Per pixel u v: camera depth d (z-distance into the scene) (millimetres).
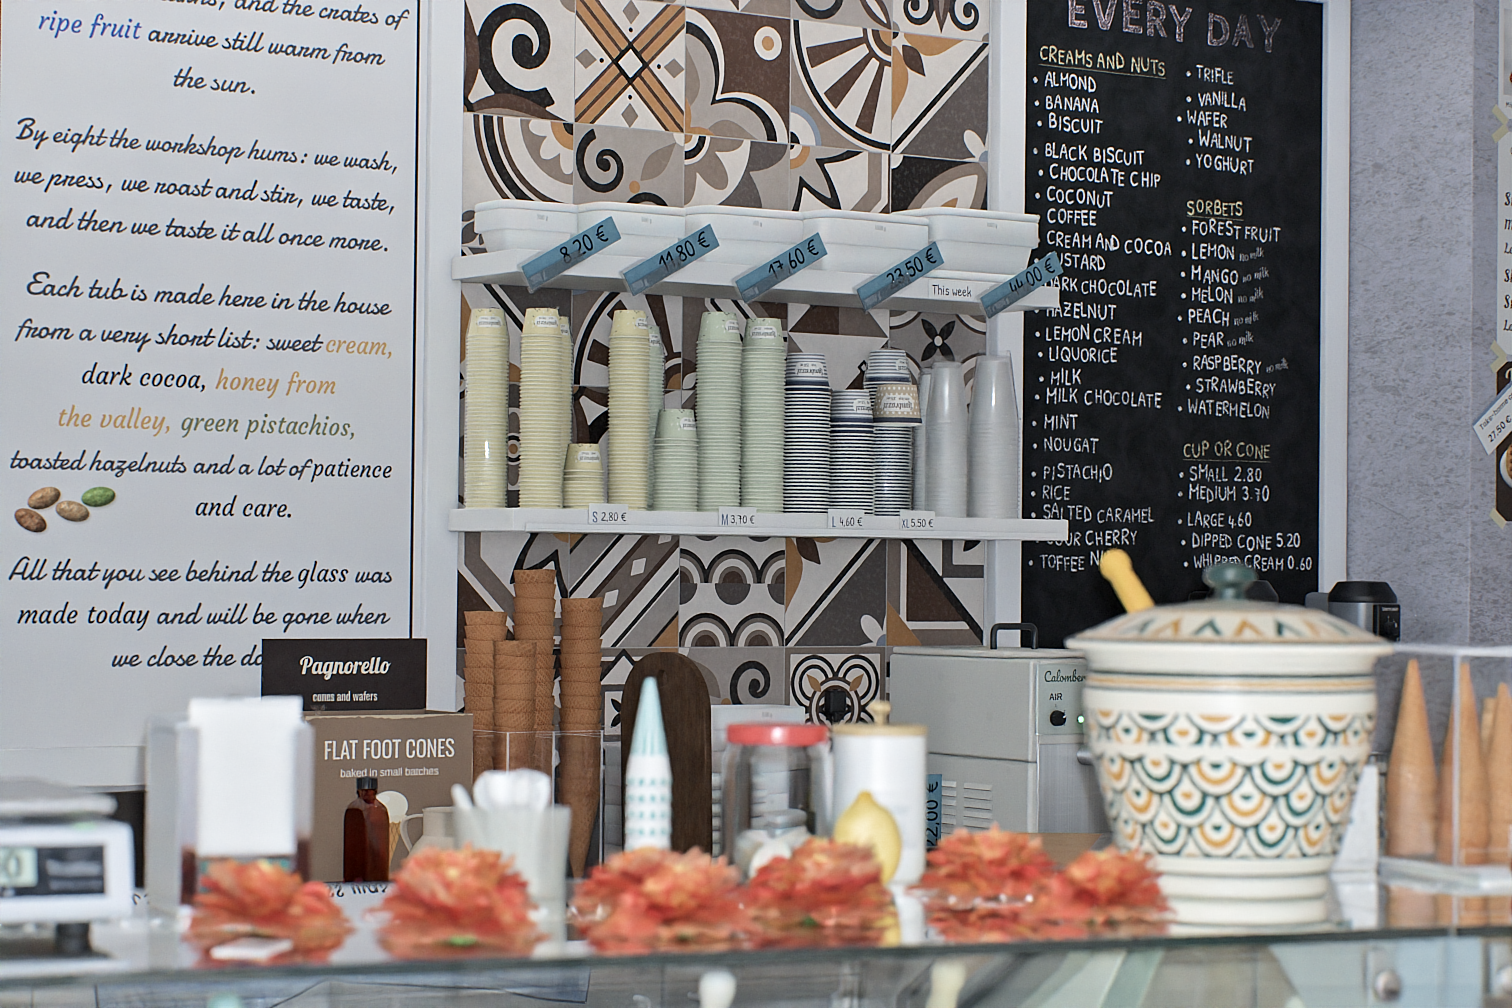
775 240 5694
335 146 5425
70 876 2403
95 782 5167
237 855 2583
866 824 2822
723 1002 2986
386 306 5474
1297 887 2805
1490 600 6415
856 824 2824
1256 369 6539
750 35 5892
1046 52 6252
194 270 5285
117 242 5212
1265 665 2759
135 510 5225
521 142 5631
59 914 2397
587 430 5698
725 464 5595
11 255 5116
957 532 5830
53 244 5154
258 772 2597
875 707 2940
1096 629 2868
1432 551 6463
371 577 5454
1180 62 6436
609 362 5525
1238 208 6516
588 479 5454
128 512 5219
